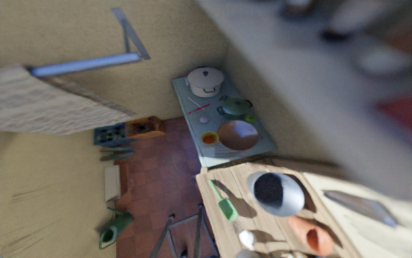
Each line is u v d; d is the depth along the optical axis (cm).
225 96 68.9
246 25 21.4
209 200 48.8
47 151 83.2
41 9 34.3
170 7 41.1
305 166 37.1
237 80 66.7
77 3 34.9
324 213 39.8
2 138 66.5
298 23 21.3
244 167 54.3
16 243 58.3
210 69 61.8
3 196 59.8
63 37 42.2
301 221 41.4
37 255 62.8
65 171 88.8
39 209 69.6
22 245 59.7
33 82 28.1
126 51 32.1
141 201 117.9
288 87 14.5
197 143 56.5
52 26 38.6
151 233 106.4
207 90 60.0
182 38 53.1
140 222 110.3
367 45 17.8
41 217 69.1
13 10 33.3
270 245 42.1
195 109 65.2
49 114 42.0
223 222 45.4
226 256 41.1
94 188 104.4
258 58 17.3
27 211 65.2
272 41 18.9
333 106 13.0
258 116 59.9
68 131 61.7
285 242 42.4
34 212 67.4
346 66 15.8
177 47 57.0
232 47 58.6
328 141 12.2
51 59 48.6
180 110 139.8
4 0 31.2
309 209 46.6
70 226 79.7
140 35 47.7
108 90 75.4
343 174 27.0
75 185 91.5
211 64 74.4
